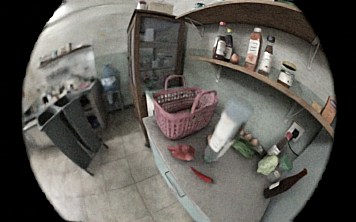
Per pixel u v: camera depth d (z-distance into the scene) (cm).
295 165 14.0
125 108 188.1
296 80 16.9
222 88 57.5
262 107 37.0
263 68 21.4
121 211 43.7
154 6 41.2
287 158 17.7
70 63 69.4
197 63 69.6
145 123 49.9
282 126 27.4
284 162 16.9
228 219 13.1
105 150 100.0
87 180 55.2
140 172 88.4
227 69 49.9
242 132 43.8
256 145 38.2
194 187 25.0
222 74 54.2
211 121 57.3
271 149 27.7
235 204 17.5
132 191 66.9
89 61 94.3
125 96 174.5
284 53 17.9
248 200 17.3
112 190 60.1
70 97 59.2
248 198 18.0
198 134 47.1
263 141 38.3
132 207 51.6
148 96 63.0
